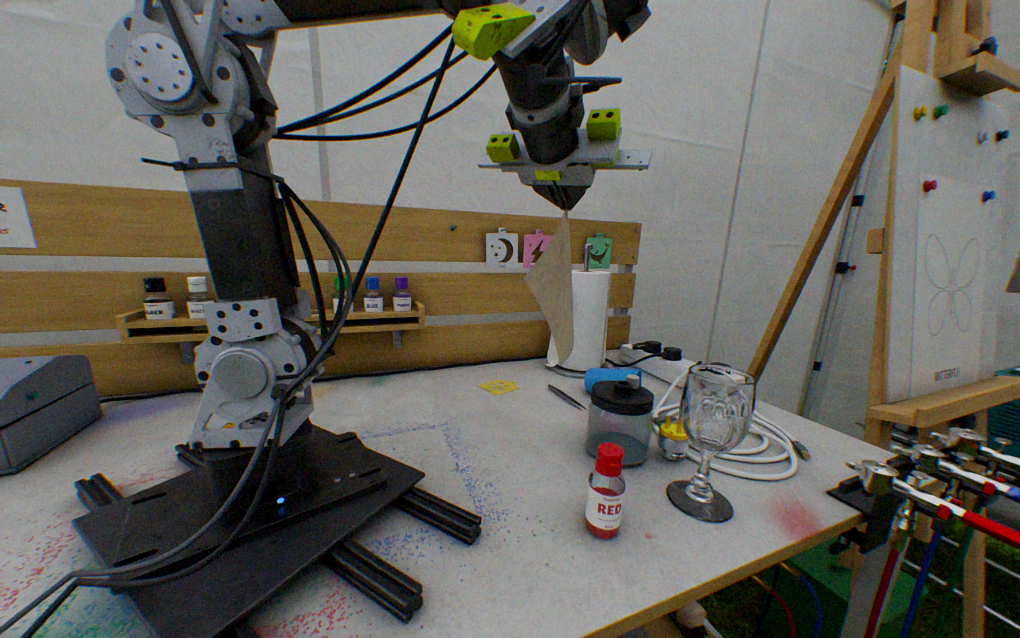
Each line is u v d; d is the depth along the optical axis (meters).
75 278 0.588
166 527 0.311
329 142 0.854
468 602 0.291
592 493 0.356
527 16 0.266
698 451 0.525
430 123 0.926
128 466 0.449
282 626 0.269
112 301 0.612
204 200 0.271
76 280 0.589
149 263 0.780
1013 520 1.306
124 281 0.612
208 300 0.622
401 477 0.403
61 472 0.434
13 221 0.548
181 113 0.261
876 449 0.546
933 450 0.356
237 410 0.310
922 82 0.633
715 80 1.225
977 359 0.774
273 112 0.298
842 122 1.512
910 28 0.645
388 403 0.650
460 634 0.267
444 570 0.319
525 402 0.673
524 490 0.428
